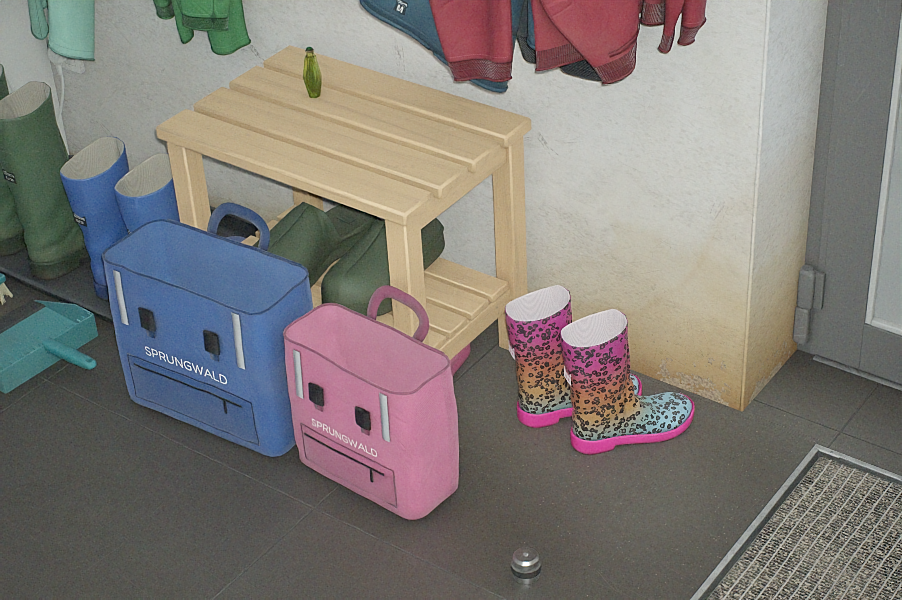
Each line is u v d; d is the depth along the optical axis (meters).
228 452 2.749
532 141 2.749
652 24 2.302
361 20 2.842
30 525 2.628
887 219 2.667
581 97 2.639
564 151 2.718
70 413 2.852
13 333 3.041
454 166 2.580
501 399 2.829
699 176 2.579
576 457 2.699
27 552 2.578
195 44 3.131
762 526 2.574
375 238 2.787
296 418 2.643
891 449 2.680
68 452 2.768
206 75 3.157
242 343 2.597
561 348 2.608
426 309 2.784
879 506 2.577
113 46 3.281
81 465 2.740
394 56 2.838
